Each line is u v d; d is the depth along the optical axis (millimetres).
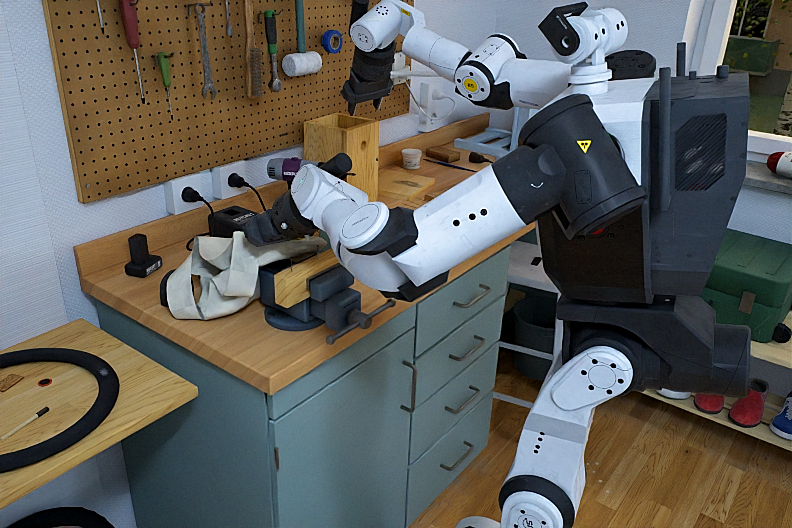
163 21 1491
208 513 1554
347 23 1961
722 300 2097
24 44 1300
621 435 2426
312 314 1320
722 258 2116
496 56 1284
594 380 1077
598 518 2071
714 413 2278
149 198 1625
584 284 1010
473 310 1825
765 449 2383
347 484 1550
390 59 1457
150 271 1515
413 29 1358
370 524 1702
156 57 1497
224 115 1700
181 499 1618
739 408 2244
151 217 1645
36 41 1315
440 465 1947
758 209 2317
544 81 1226
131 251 1494
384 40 1396
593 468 2268
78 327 1462
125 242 1565
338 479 1511
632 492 2174
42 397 1241
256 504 1402
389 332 1504
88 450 1126
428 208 855
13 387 1265
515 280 2105
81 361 1318
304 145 1876
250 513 1431
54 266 1416
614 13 970
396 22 1400
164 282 1375
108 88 1434
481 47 1303
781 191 2210
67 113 1382
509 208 810
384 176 2149
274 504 1363
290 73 1762
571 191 786
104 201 1531
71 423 1179
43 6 1303
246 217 1657
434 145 2507
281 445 1302
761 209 2311
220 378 1322
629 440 2403
